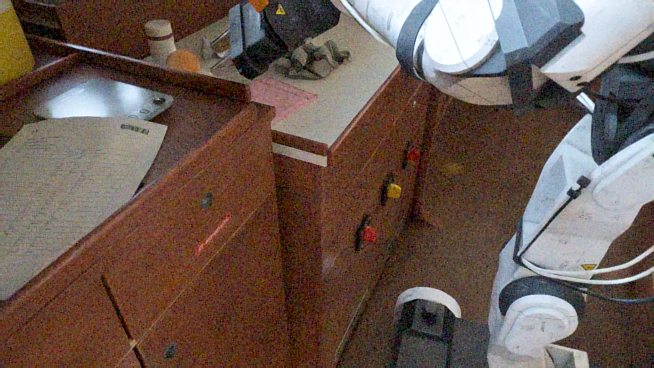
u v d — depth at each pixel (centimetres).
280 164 81.1
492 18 34.9
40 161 58.1
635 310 148.3
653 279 141.2
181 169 53.9
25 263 44.8
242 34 64.8
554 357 109.0
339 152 77.5
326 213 86.3
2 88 70.5
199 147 56.9
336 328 119.6
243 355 88.4
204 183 61.0
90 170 56.8
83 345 48.4
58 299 42.3
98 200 52.3
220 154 60.7
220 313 75.1
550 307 76.0
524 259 76.5
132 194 53.2
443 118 234.7
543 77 40.5
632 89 54.8
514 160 224.4
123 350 54.7
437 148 231.7
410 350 121.7
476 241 180.5
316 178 79.6
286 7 59.3
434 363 118.9
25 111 68.7
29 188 53.8
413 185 173.0
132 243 49.5
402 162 141.0
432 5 44.4
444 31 38.3
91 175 56.0
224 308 75.9
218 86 71.9
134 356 57.0
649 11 31.3
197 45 112.6
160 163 58.8
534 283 77.5
